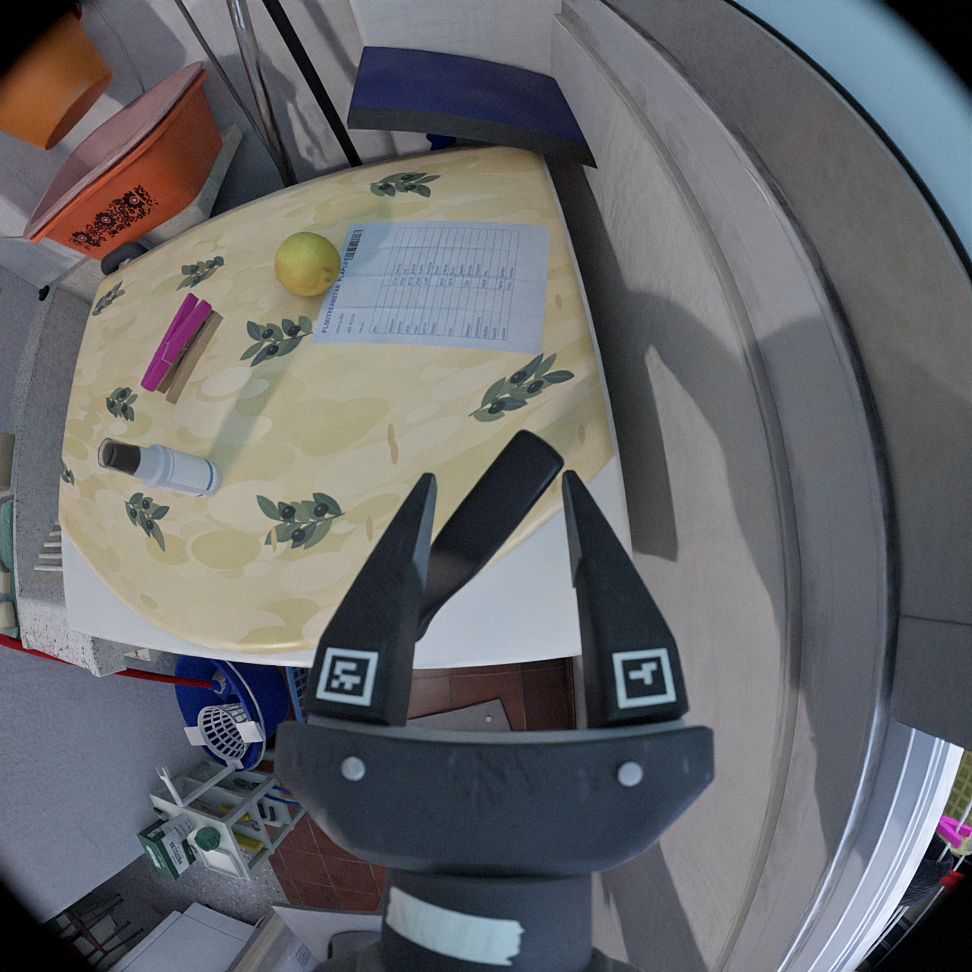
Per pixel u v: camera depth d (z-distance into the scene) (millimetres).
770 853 126
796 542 158
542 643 247
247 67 245
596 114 265
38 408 455
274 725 944
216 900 919
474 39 289
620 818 63
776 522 165
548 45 299
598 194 332
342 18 320
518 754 77
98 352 318
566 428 265
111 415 302
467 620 253
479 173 304
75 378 314
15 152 193
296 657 256
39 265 409
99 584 278
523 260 286
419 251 294
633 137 218
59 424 514
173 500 280
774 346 159
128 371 307
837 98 61
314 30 330
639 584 120
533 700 1026
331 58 398
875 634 98
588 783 70
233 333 298
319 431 277
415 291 288
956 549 66
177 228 458
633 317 326
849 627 115
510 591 253
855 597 113
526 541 257
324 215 310
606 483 259
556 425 266
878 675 92
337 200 312
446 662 250
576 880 56
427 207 301
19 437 410
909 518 90
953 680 57
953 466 68
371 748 79
